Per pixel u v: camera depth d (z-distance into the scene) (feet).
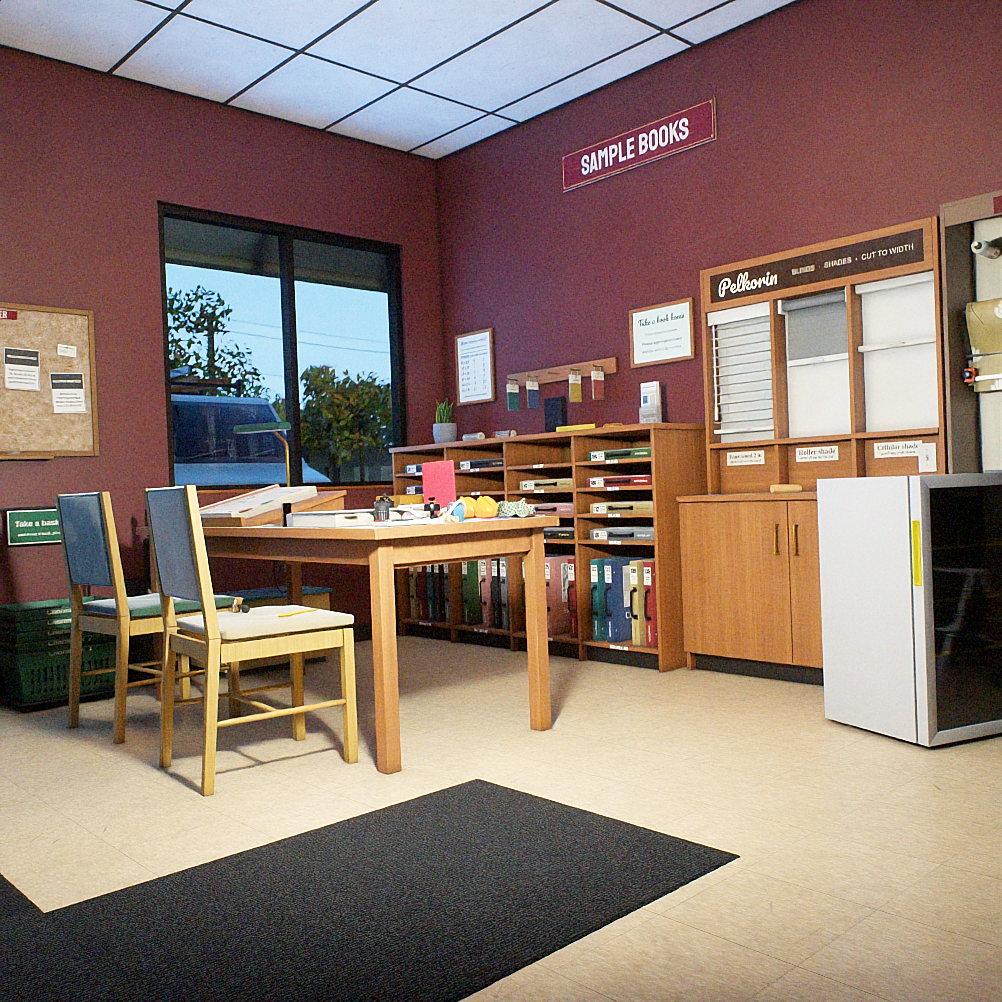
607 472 16.027
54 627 13.475
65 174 14.988
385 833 7.939
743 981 5.412
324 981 5.554
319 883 6.965
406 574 19.202
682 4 13.925
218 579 16.604
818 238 13.868
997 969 5.435
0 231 14.336
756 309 14.238
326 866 7.280
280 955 5.890
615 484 15.059
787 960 5.629
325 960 5.805
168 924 6.384
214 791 9.333
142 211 15.810
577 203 17.254
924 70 12.680
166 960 5.883
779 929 6.020
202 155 16.544
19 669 13.196
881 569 10.210
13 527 14.112
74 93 15.103
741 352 14.755
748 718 11.384
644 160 16.066
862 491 10.412
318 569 17.969
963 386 11.994
